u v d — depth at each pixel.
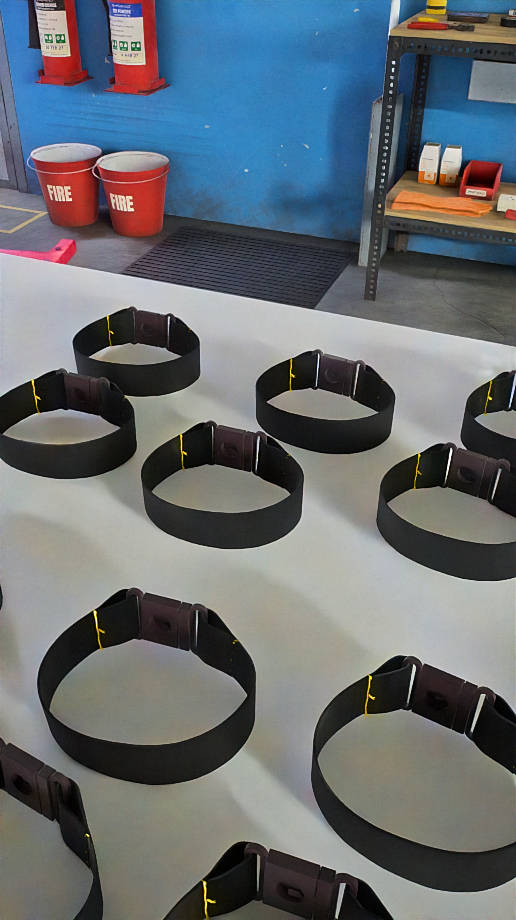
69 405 0.433
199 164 3.168
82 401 0.431
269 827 0.248
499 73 2.189
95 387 0.421
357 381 0.440
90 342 0.482
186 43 2.931
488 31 2.221
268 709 0.283
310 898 0.219
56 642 0.281
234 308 0.543
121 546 0.351
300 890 0.222
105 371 0.445
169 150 3.182
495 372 0.477
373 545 0.353
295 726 0.278
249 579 0.335
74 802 0.240
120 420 0.419
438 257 3.000
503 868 0.229
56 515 0.367
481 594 0.330
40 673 0.270
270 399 0.449
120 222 3.103
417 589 0.332
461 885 0.230
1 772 0.252
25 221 3.261
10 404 0.418
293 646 0.306
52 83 3.028
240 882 0.220
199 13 2.857
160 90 3.063
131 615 0.299
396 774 0.263
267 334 0.513
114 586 0.331
